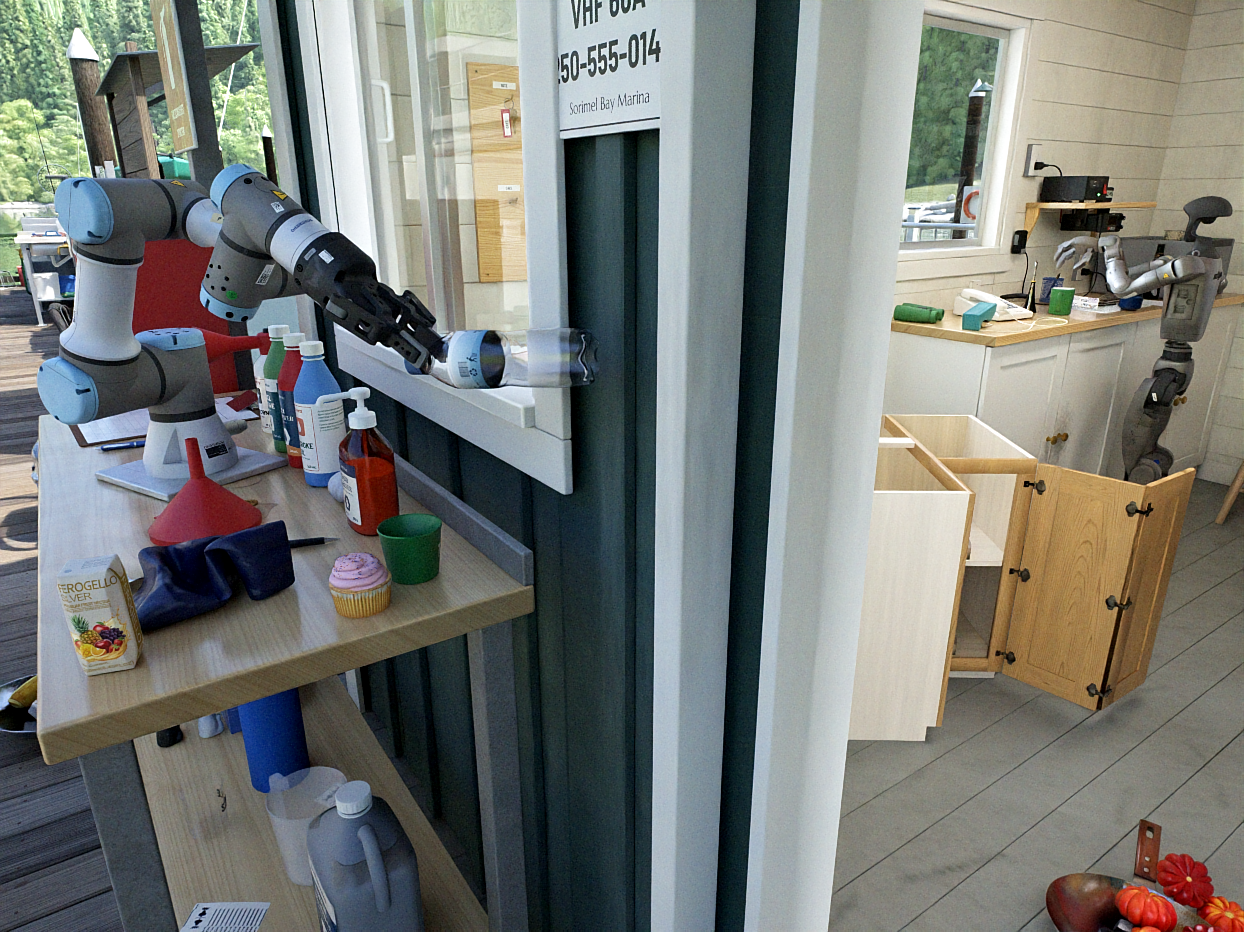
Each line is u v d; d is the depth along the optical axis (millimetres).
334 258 827
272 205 846
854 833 1755
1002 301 2986
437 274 1274
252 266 885
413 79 1191
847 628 768
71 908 1574
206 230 1019
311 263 828
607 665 986
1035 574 2126
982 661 2263
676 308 646
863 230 634
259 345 1403
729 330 668
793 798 793
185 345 1151
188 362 1158
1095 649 2055
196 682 701
